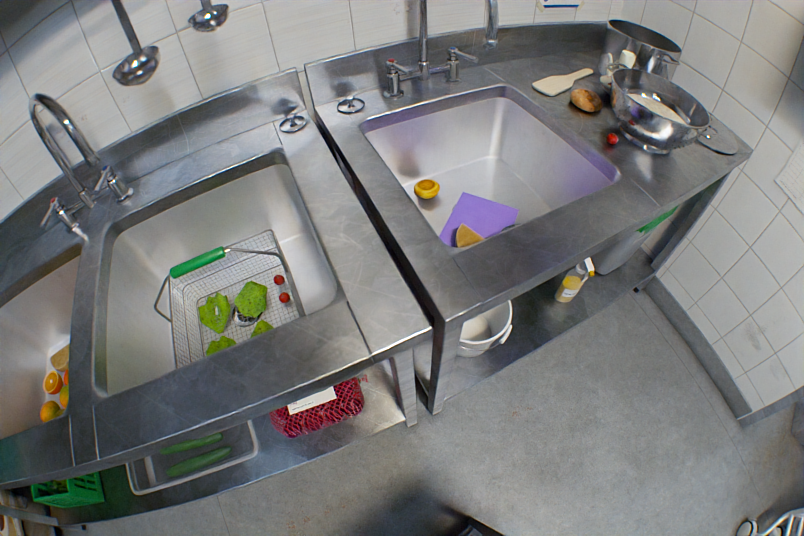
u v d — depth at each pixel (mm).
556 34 977
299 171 709
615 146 728
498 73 942
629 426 1154
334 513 1057
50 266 636
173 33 572
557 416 1215
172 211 746
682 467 1014
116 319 602
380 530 1020
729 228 967
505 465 1129
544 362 1347
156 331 763
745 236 906
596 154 723
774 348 851
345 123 805
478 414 1248
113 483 897
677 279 1292
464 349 1089
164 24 545
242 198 822
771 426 993
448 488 1097
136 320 685
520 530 986
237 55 686
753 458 937
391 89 846
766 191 766
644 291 1499
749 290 940
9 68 360
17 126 466
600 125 779
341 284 543
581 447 1135
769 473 860
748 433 1014
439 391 953
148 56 413
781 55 500
